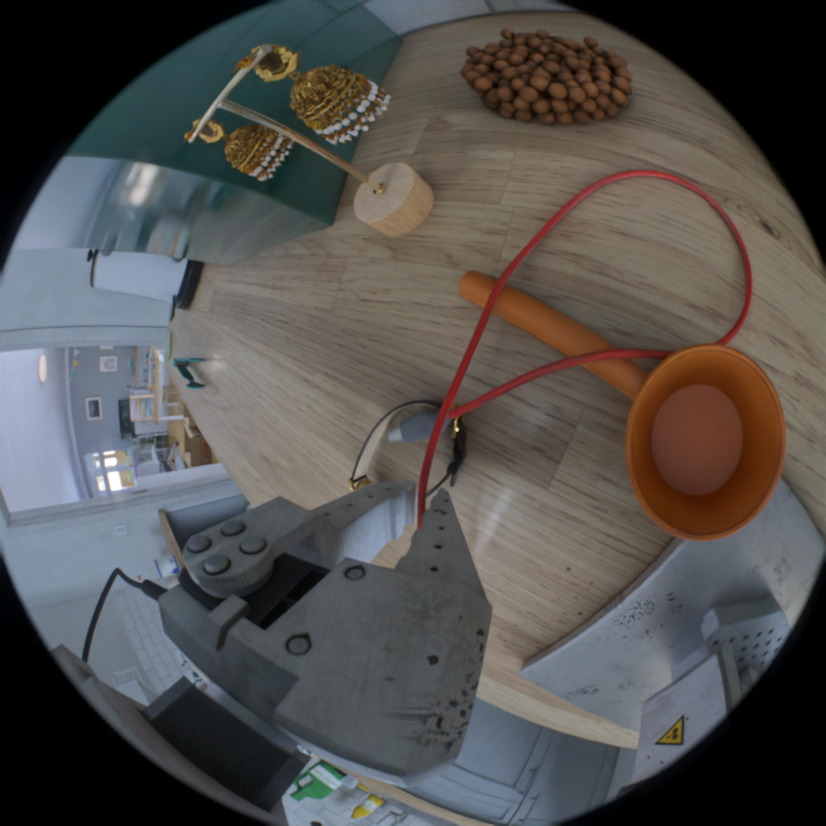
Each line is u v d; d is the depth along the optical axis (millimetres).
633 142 69
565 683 100
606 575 103
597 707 85
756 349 58
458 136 122
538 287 114
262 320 238
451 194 131
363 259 167
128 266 259
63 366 2249
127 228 122
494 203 119
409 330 153
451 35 97
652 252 82
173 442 4254
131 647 653
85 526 735
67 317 501
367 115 61
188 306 405
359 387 175
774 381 52
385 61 131
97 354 2943
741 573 53
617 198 85
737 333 64
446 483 148
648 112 54
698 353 59
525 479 125
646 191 76
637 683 74
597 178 88
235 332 274
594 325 103
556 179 99
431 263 142
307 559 71
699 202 60
